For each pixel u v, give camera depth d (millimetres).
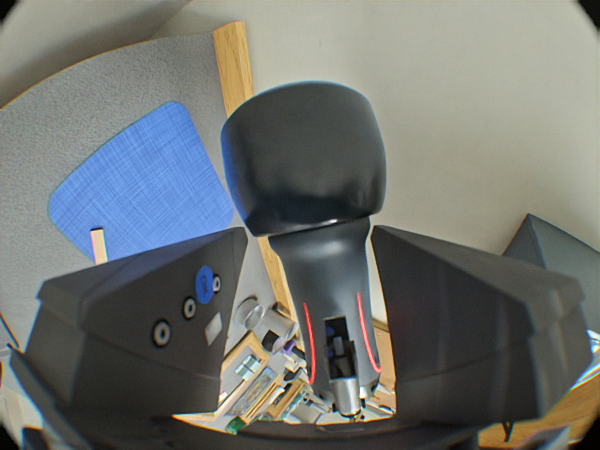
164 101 236
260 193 80
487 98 139
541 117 103
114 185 217
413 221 287
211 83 284
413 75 177
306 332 101
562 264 98
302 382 2306
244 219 96
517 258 166
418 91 185
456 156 199
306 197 75
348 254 92
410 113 206
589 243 95
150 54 184
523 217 170
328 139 71
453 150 198
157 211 288
